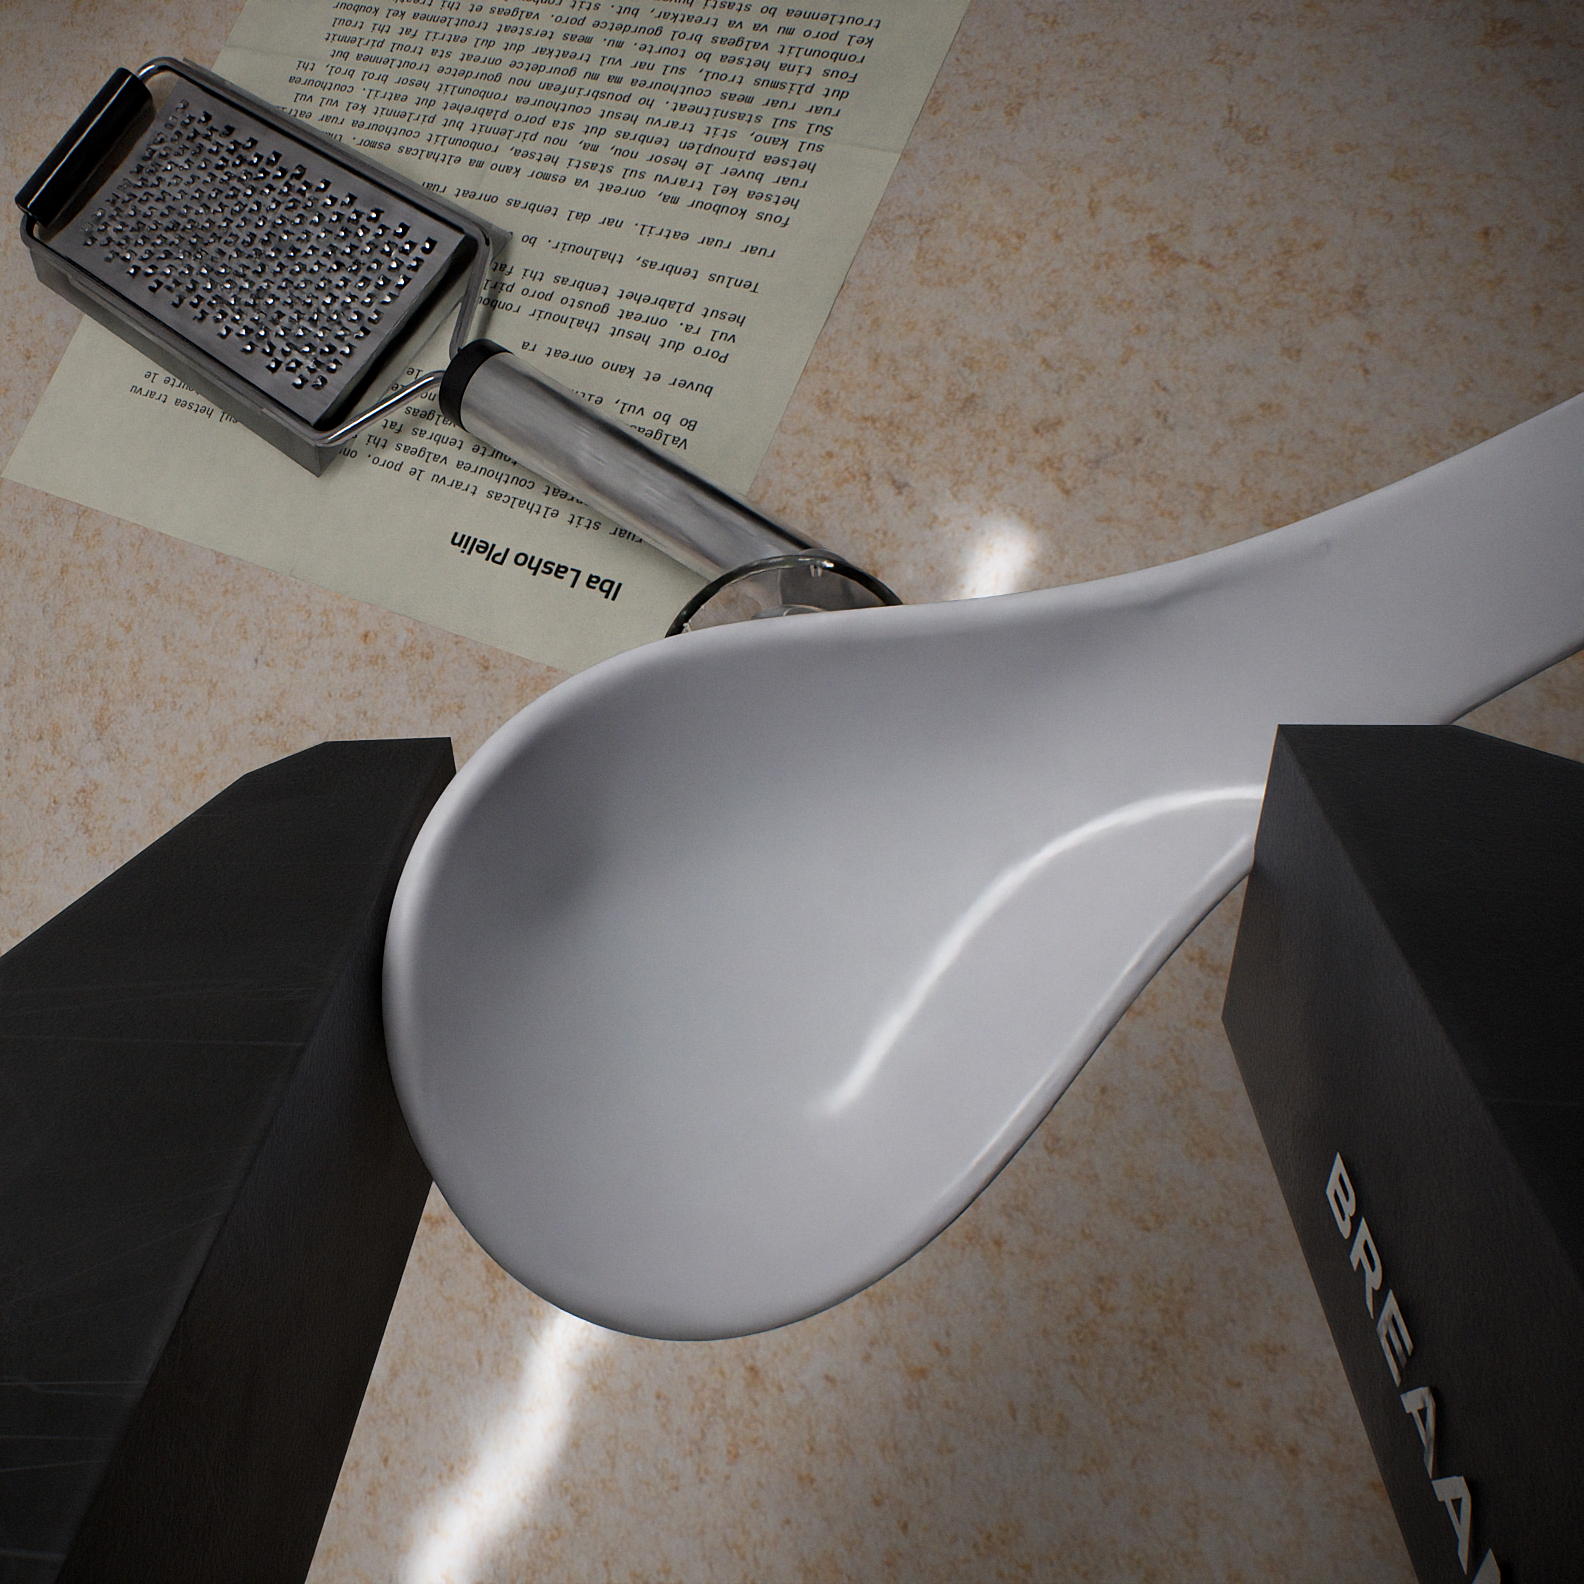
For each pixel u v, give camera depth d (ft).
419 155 1.253
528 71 1.238
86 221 1.334
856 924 0.350
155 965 0.277
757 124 1.146
